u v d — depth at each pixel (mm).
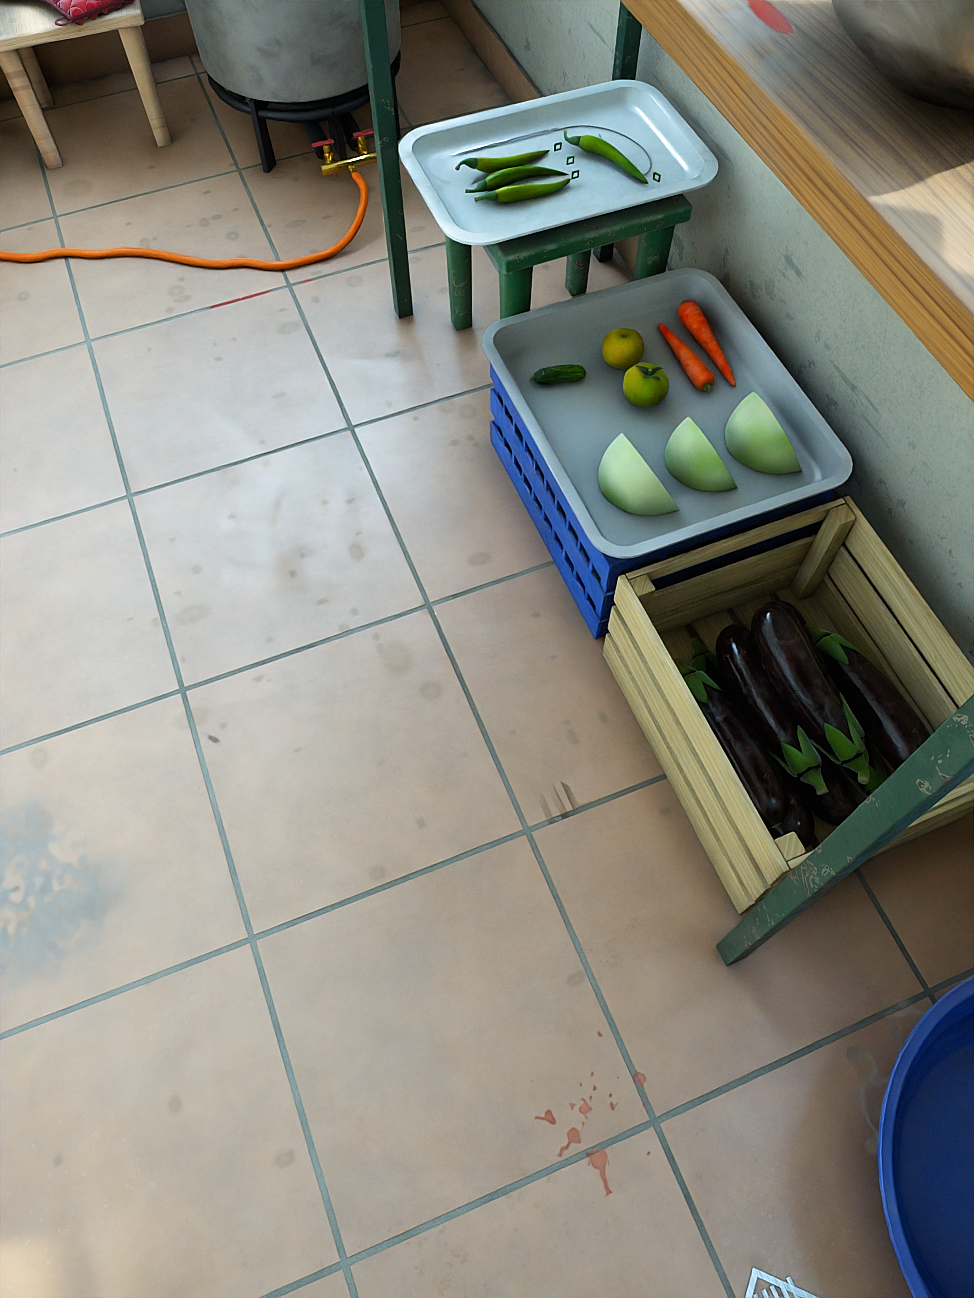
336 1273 884
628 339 1168
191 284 1533
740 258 1247
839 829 661
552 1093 959
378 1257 891
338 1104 955
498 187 1167
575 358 1215
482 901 1053
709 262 1323
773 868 905
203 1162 929
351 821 1098
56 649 1209
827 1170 924
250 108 1569
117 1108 953
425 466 1348
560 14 1483
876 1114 947
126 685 1183
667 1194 915
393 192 1298
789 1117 947
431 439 1372
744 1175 922
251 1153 933
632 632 1063
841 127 423
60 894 1057
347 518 1305
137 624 1226
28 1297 874
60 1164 928
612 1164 928
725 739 1035
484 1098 957
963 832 1088
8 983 1011
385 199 1305
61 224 1608
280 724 1157
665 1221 904
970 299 369
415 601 1240
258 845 1084
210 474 1343
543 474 1295
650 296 1245
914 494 1078
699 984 1009
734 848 987
